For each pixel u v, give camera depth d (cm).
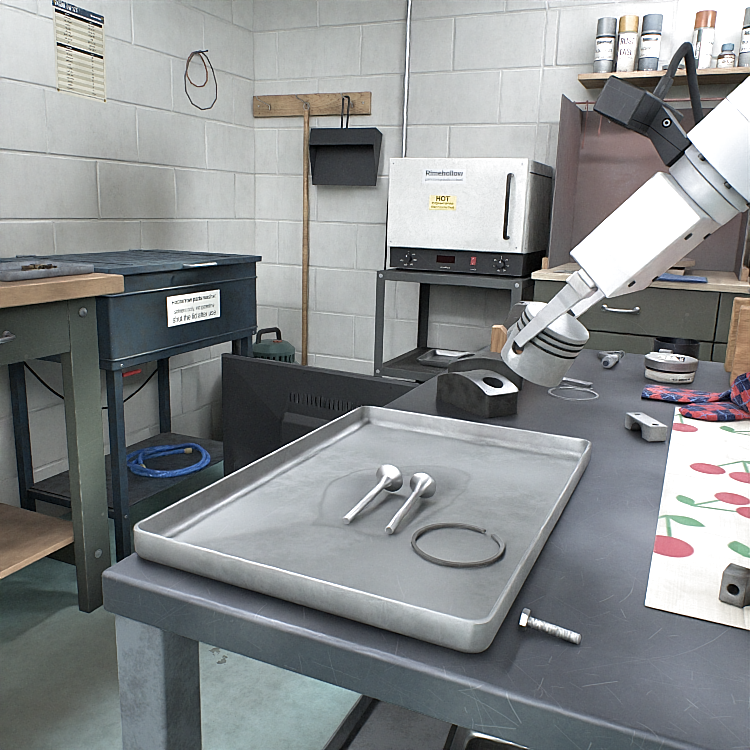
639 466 69.3
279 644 41.6
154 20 263.7
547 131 276.6
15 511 202.7
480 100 284.6
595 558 50.5
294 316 338.9
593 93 267.4
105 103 247.4
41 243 230.2
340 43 303.6
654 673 38.0
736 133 48.8
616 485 64.3
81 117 238.7
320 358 337.6
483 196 246.0
